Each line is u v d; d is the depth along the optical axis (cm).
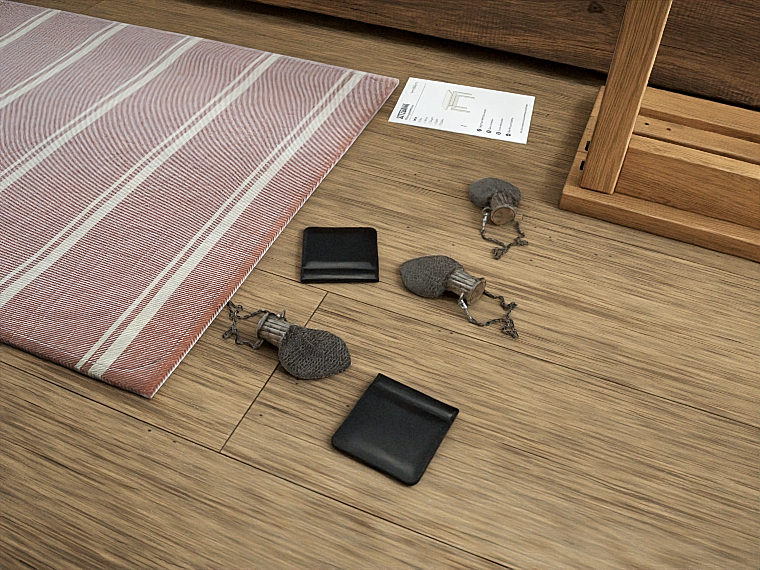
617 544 57.2
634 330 75.0
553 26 110.4
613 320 76.0
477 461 62.6
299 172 92.5
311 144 97.6
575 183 89.8
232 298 76.6
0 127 99.6
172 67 114.0
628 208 86.3
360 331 73.6
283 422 65.0
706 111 100.3
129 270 78.4
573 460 63.0
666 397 68.5
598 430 65.4
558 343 73.3
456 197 91.4
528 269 81.6
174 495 59.1
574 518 58.8
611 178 86.4
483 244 84.6
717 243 84.3
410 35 127.2
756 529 58.3
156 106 104.9
